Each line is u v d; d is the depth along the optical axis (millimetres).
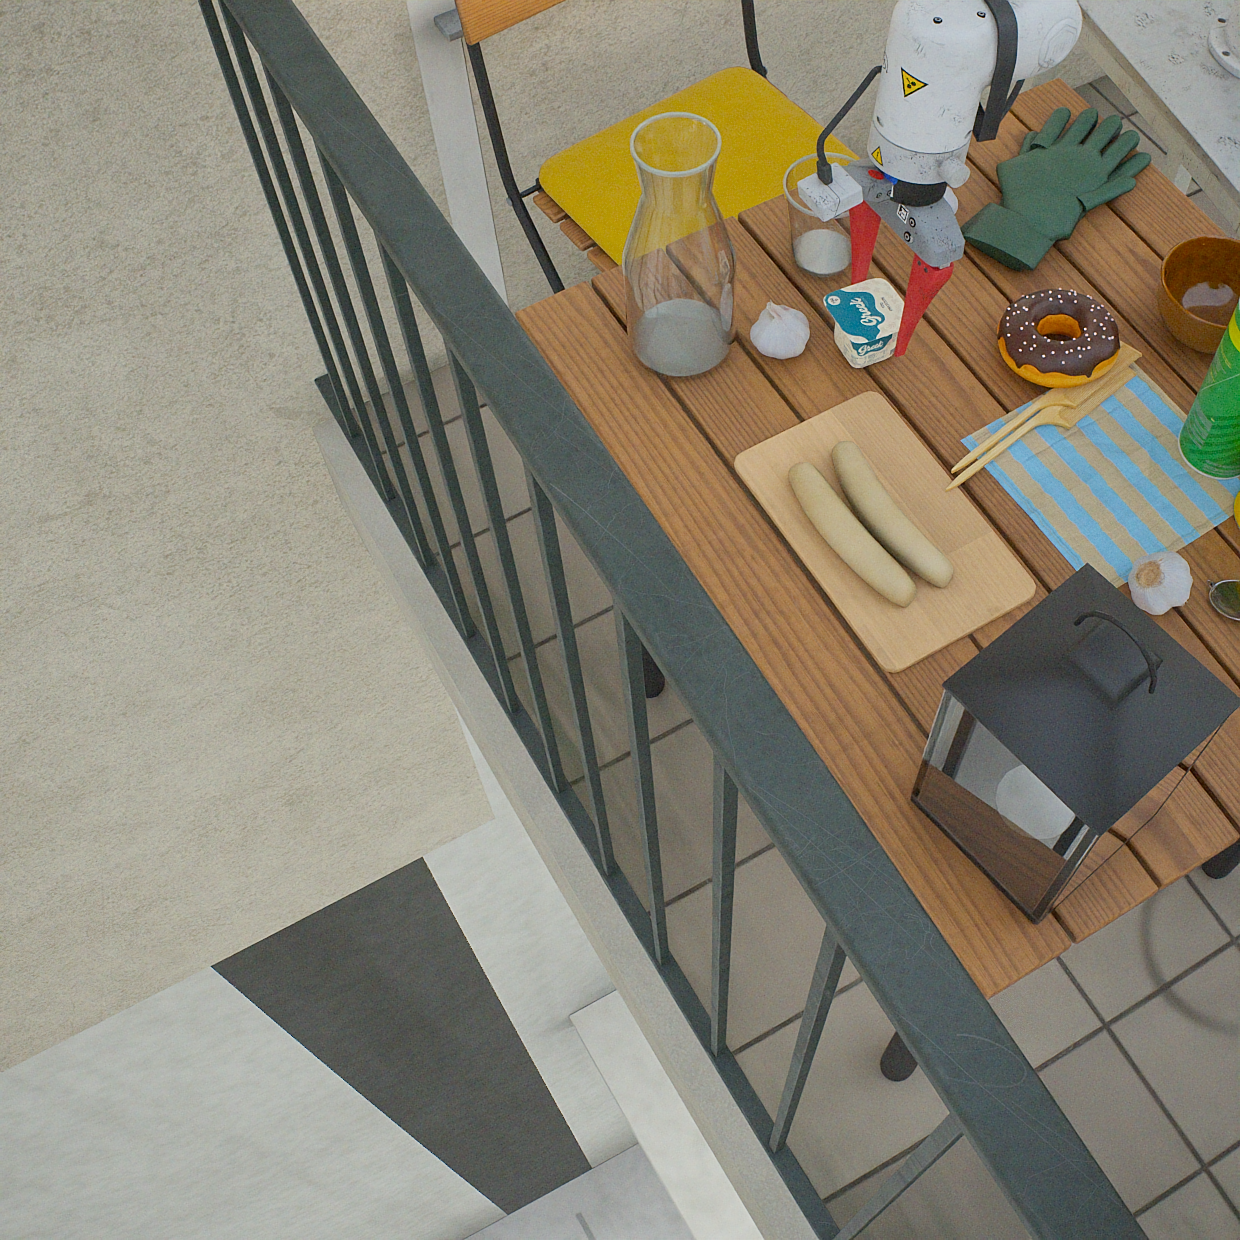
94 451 1954
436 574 1898
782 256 1318
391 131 1782
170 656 2418
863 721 1091
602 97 1919
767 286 1301
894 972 697
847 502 1176
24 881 2742
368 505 2078
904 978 695
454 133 1837
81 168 1590
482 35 1568
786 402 1248
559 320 1294
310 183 1302
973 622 1118
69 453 1932
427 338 2125
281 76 1034
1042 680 857
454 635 1968
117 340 1821
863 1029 1684
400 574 2019
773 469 1195
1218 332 1184
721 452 1218
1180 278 1253
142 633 2329
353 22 1623
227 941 3432
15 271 1652
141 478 2045
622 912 1671
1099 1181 642
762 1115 1547
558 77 1852
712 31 1919
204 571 2287
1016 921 1010
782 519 1171
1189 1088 1626
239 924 3390
